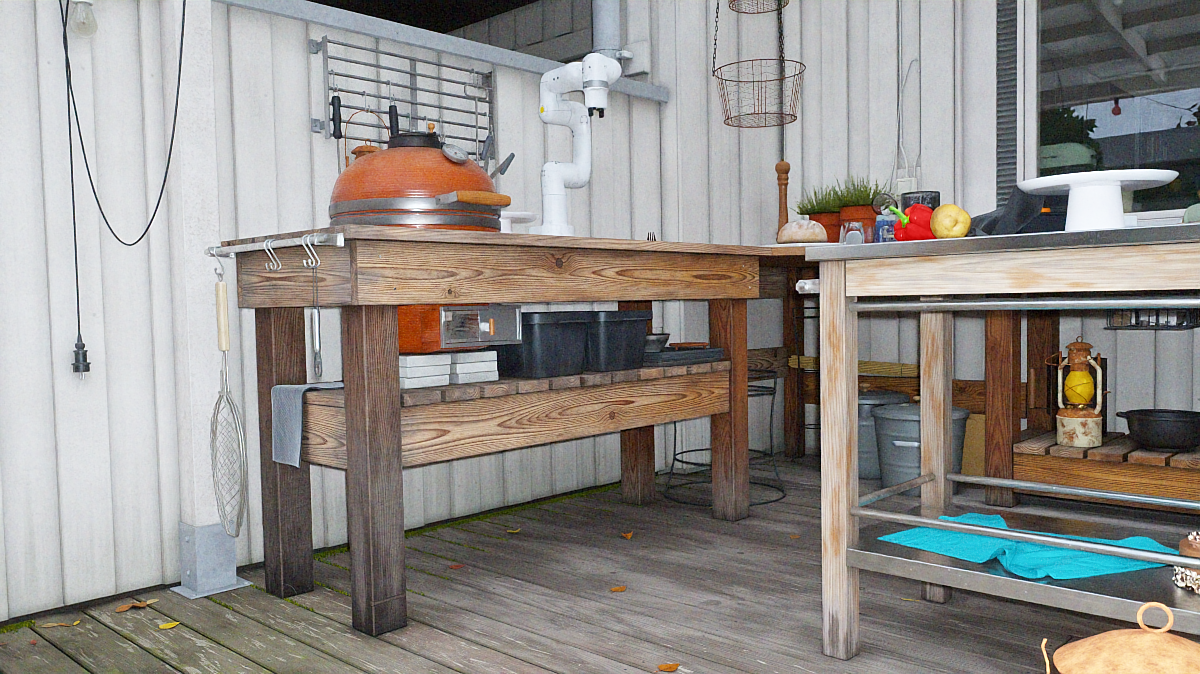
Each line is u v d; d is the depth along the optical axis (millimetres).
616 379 2613
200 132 2374
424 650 1969
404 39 2880
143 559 2407
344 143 2786
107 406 2317
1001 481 2111
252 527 2598
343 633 2082
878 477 3730
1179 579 1567
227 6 2535
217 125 2527
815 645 1952
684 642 1983
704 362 2972
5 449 2176
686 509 3252
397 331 2082
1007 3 3705
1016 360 3179
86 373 2280
